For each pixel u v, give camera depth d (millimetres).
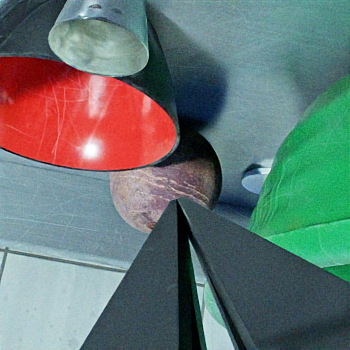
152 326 106
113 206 667
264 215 411
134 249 655
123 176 506
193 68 465
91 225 656
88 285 664
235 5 396
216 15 408
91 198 666
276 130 532
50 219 651
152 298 113
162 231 134
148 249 128
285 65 447
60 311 650
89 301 659
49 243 642
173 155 497
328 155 376
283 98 486
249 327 99
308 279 106
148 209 501
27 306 647
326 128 394
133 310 111
